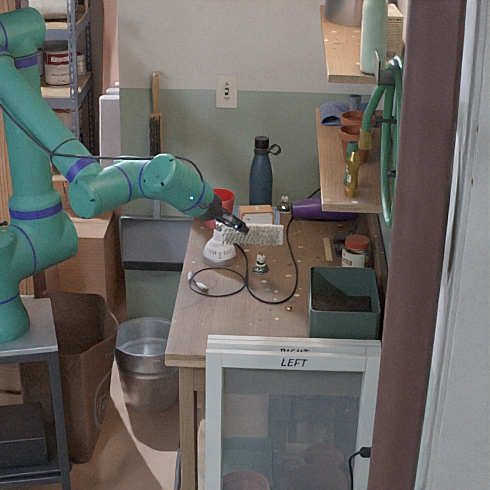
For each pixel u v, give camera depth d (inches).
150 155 135.80
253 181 123.98
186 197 97.90
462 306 64.79
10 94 100.09
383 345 68.03
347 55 92.03
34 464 119.63
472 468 70.32
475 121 59.71
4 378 141.12
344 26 102.23
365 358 94.03
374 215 119.62
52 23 200.32
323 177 97.07
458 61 58.79
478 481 70.81
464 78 64.58
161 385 143.43
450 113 59.92
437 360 69.56
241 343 96.04
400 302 65.44
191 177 97.80
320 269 105.06
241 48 132.55
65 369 128.54
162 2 130.36
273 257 117.44
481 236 62.63
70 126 216.87
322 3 129.42
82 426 131.79
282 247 119.81
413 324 65.74
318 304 104.10
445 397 67.88
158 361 140.47
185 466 105.73
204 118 136.95
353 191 92.67
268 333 102.17
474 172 60.47
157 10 130.85
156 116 135.31
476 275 63.80
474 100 59.16
